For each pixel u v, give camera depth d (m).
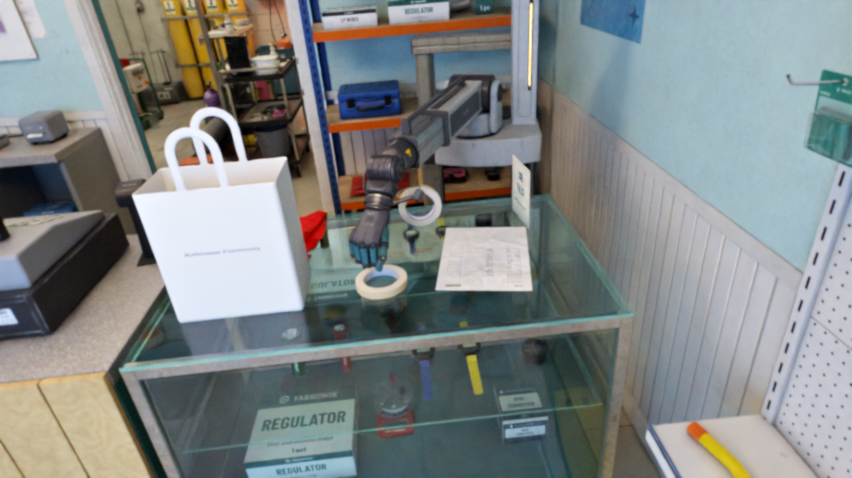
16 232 1.150
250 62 4.066
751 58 1.134
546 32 2.577
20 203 2.764
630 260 1.854
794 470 1.004
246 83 5.047
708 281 1.379
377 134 2.952
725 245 1.290
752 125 1.150
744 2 1.140
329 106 2.813
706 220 1.348
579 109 2.196
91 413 1.027
